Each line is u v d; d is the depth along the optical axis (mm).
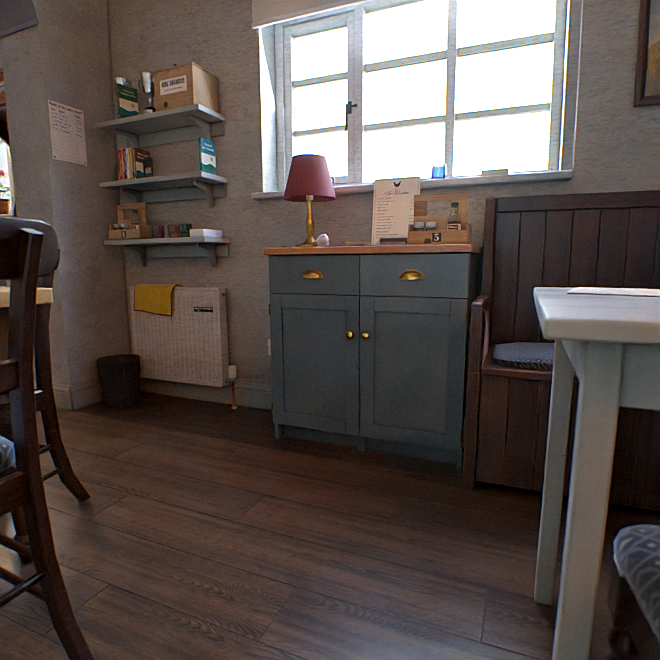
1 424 1145
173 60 2449
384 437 1875
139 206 2529
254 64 2264
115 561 1239
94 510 1497
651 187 1694
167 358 2668
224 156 2412
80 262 2528
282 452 1957
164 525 1413
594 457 541
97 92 2555
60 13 2315
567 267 1805
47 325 1392
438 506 1516
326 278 1871
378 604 1081
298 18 2290
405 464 1833
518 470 1563
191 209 2548
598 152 1745
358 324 1846
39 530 851
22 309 776
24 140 2368
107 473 1764
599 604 1066
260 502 1550
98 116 2572
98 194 2608
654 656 462
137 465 1834
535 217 1824
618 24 1655
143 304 2660
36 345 1372
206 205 2504
